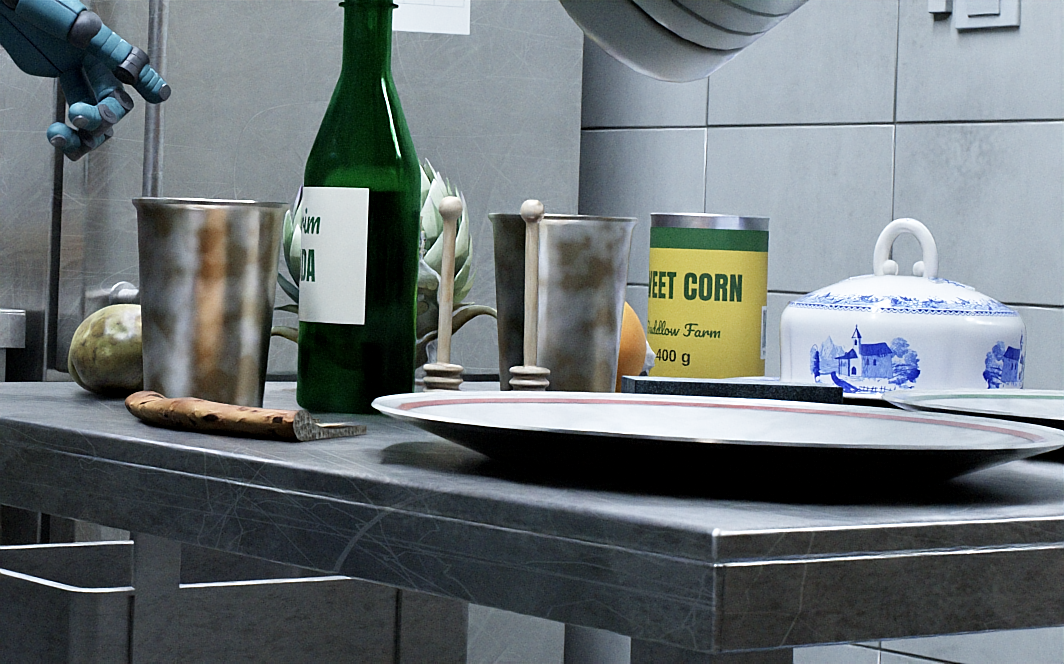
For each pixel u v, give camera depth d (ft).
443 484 3.140
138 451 3.672
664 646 2.909
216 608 5.174
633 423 3.889
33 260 9.290
